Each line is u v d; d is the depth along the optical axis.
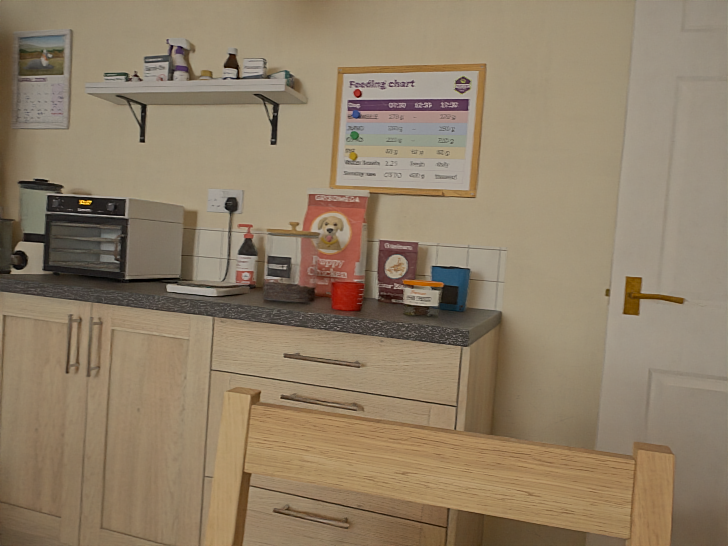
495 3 1.990
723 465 1.688
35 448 1.895
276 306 1.619
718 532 1.696
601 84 1.894
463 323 1.537
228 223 2.317
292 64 2.221
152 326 1.741
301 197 2.220
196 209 2.360
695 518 1.711
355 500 1.556
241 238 2.293
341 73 2.147
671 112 1.704
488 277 2.007
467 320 1.616
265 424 0.625
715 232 1.681
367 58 2.131
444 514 1.484
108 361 1.791
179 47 2.305
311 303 1.773
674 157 1.710
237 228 2.305
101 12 2.483
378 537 1.539
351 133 2.127
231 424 0.630
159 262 2.153
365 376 1.541
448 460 0.577
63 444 1.860
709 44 1.674
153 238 2.112
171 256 2.213
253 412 0.629
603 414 1.772
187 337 1.705
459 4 2.027
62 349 1.854
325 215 2.042
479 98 1.997
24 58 2.596
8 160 2.653
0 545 2.024
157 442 1.752
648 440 1.745
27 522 1.901
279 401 1.619
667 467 0.530
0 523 1.936
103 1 2.479
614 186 1.888
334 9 2.166
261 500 1.641
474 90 2.007
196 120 2.353
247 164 2.287
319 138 2.194
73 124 2.539
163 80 2.261
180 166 2.379
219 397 1.676
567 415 1.944
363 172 2.133
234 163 2.304
